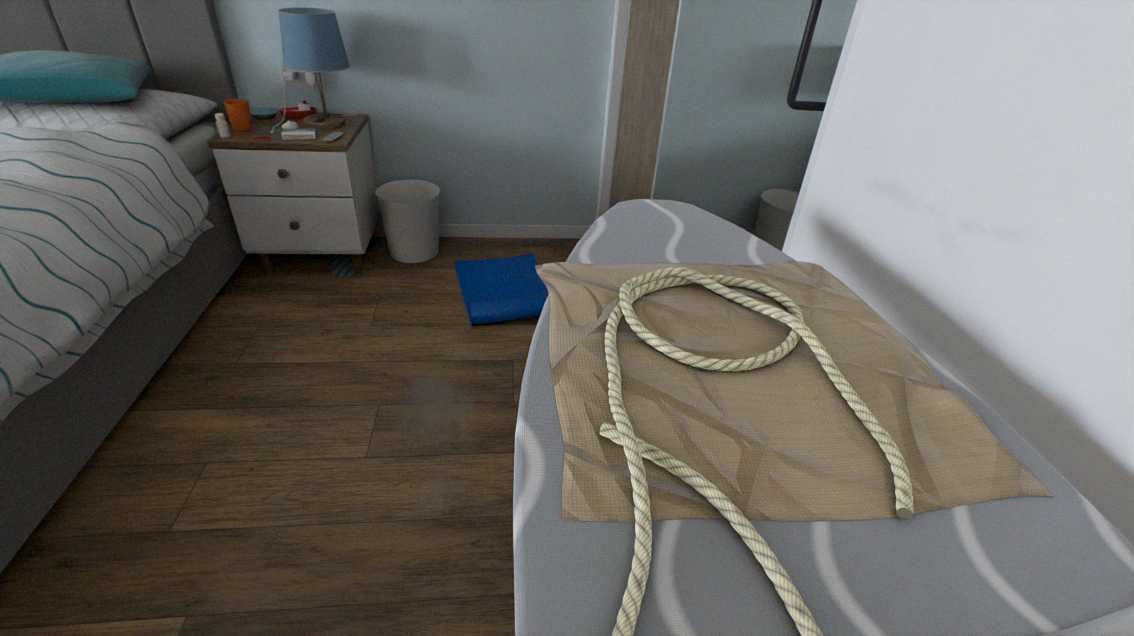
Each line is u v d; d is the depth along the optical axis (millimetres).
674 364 406
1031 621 266
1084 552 300
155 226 1453
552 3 2033
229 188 1911
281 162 1881
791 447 348
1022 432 444
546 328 435
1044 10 423
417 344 1861
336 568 1206
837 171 691
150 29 1898
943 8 520
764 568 276
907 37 567
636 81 1921
